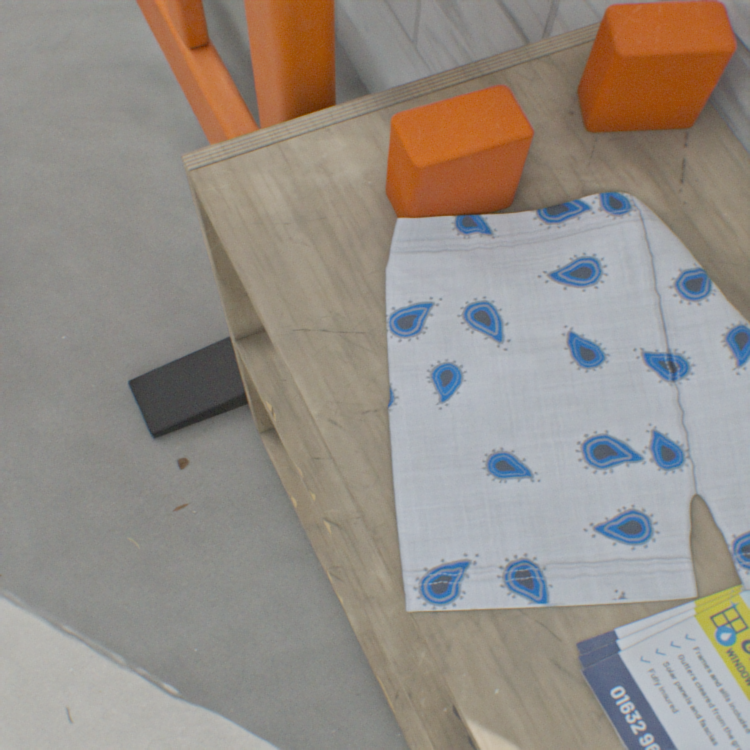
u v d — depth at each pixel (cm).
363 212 66.7
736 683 55.8
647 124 69.1
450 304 64.1
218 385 123.7
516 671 56.0
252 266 65.0
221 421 126.0
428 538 58.4
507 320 63.9
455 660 56.2
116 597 117.5
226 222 66.1
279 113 74.9
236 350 98.5
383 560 58.7
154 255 134.4
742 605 57.5
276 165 67.9
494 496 59.5
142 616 116.8
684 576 58.1
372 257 65.5
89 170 139.0
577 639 56.8
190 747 111.6
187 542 120.2
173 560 119.3
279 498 122.5
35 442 124.2
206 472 123.5
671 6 63.3
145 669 114.6
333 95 74.3
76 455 123.7
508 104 60.1
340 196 67.1
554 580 57.8
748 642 56.7
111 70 145.4
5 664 114.3
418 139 58.9
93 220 136.1
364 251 65.6
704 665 56.2
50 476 122.6
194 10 104.7
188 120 142.6
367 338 63.3
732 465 60.4
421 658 85.4
